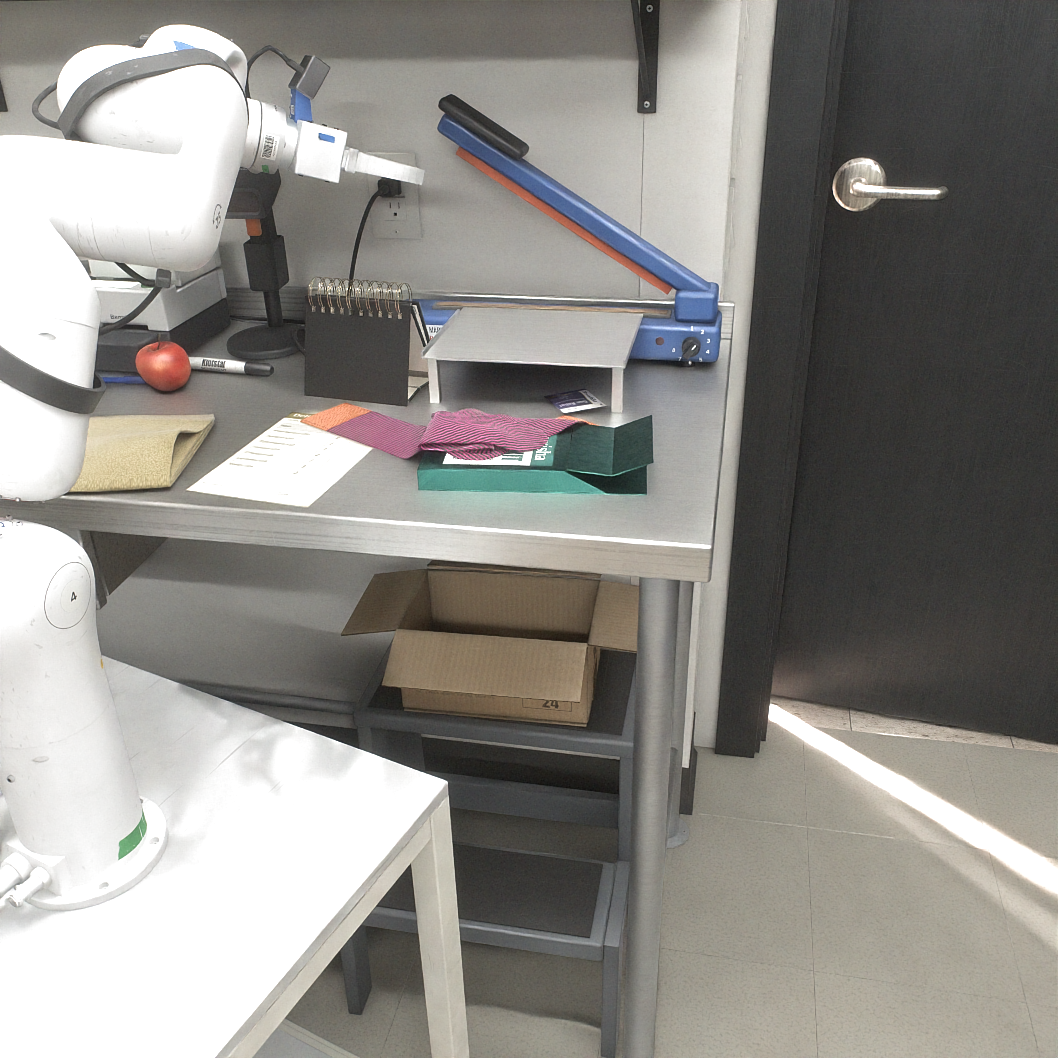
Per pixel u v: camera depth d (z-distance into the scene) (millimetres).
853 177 1639
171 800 934
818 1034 1495
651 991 1290
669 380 1300
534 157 1394
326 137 1190
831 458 1881
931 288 1693
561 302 1456
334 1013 1544
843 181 1647
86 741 789
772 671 1970
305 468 1096
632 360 1368
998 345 1702
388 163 1245
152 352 1277
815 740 2053
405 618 1422
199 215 772
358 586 1798
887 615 1994
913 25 1529
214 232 799
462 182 1429
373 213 1469
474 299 1479
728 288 1605
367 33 1361
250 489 1055
